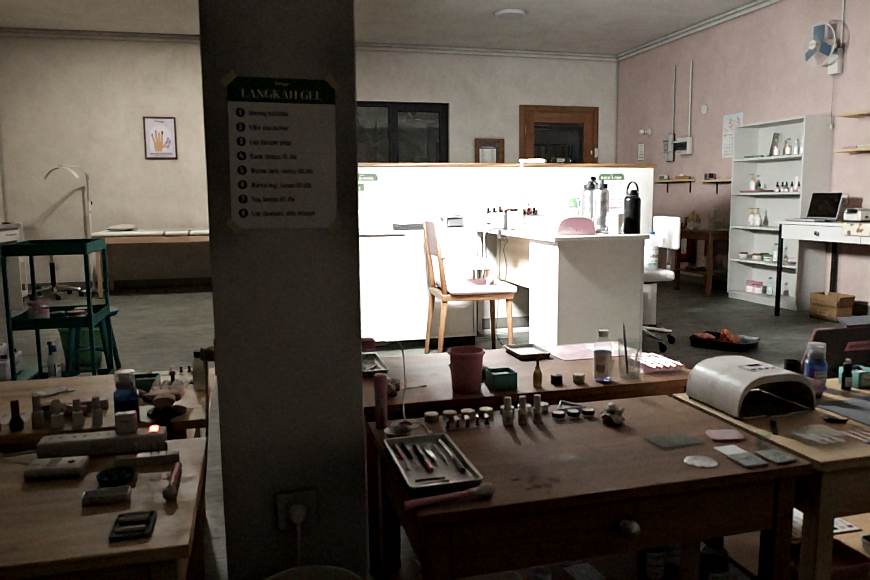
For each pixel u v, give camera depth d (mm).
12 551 1019
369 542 1795
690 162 7552
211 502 2233
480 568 1197
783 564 1364
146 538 1059
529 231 4046
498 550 1202
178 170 7723
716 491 1306
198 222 7843
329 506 1516
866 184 5392
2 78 7173
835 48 5526
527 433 1519
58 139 7377
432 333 4480
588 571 1572
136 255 7717
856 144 5465
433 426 1573
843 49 5540
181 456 1400
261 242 1413
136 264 7728
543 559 1227
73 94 7362
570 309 3640
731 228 6547
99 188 7538
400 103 8342
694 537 1305
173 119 7640
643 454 1387
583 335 3678
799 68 5996
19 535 1069
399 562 1605
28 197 7369
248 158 1385
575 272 3622
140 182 7637
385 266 4367
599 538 1251
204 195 7825
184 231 7071
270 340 1441
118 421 1413
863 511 1406
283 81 1385
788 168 6160
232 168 1380
